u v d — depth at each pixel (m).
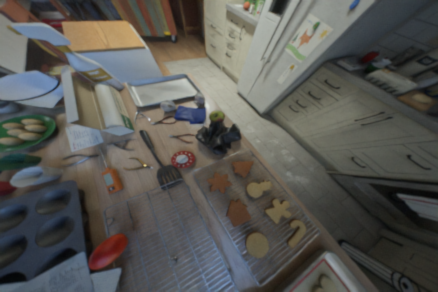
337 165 1.126
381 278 0.777
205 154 0.339
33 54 1.719
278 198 0.284
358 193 1.075
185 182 0.295
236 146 0.363
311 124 1.126
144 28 1.998
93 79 0.353
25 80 0.313
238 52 1.418
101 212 0.248
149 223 0.247
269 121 1.574
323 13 0.587
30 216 0.209
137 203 0.247
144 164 0.301
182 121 0.388
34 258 0.186
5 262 0.188
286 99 1.206
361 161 0.928
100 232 0.232
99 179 0.278
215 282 0.216
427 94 0.640
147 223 0.247
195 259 0.228
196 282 0.213
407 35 0.702
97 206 0.252
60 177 0.271
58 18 1.485
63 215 0.215
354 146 0.912
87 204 0.252
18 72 0.804
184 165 0.292
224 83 1.878
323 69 0.812
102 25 0.894
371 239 1.014
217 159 0.335
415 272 0.746
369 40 0.746
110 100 0.338
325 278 0.227
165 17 1.890
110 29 0.878
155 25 1.977
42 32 0.239
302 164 1.305
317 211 1.079
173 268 0.206
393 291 0.711
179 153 0.307
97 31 0.842
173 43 2.341
